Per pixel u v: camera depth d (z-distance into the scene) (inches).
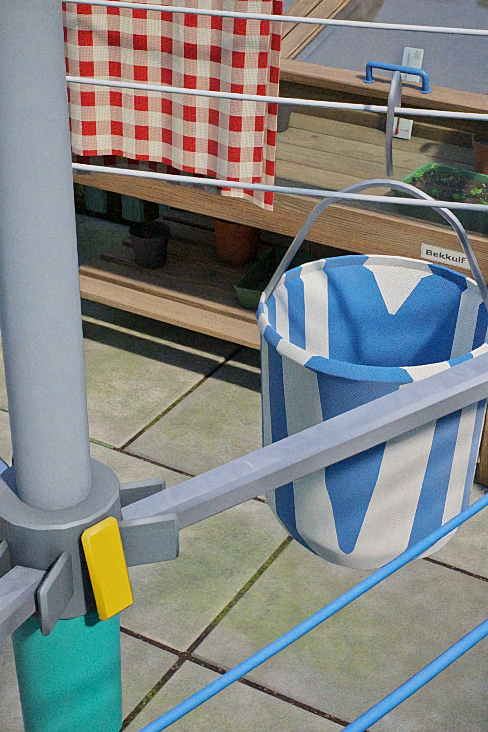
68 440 24.27
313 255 118.62
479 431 33.94
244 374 117.17
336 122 117.69
